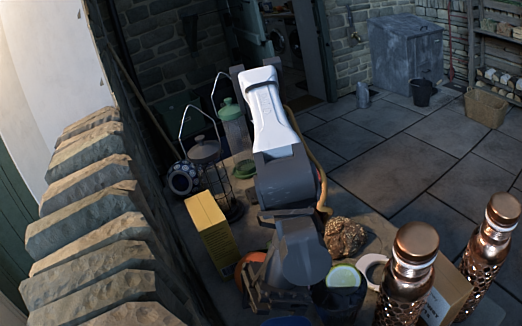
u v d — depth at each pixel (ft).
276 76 1.629
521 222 4.267
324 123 9.438
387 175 6.650
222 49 8.178
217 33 7.917
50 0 2.356
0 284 3.873
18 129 2.740
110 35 6.530
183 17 7.061
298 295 1.324
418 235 0.978
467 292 1.096
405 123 8.401
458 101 8.921
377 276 1.871
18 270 4.042
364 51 10.578
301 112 10.400
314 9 8.848
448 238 4.706
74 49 2.778
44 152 3.035
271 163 1.254
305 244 1.037
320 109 10.319
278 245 1.211
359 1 9.567
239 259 2.080
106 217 1.524
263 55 5.985
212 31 7.824
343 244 2.080
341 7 9.369
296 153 1.261
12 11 2.131
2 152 3.319
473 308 1.260
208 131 8.665
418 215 5.401
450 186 5.784
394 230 2.169
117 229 1.422
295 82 13.218
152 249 1.528
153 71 7.510
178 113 7.059
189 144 8.525
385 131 8.260
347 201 2.577
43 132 2.943
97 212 1.490
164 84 7.839
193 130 7.461
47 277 1.173
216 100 7.391
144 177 2.833
